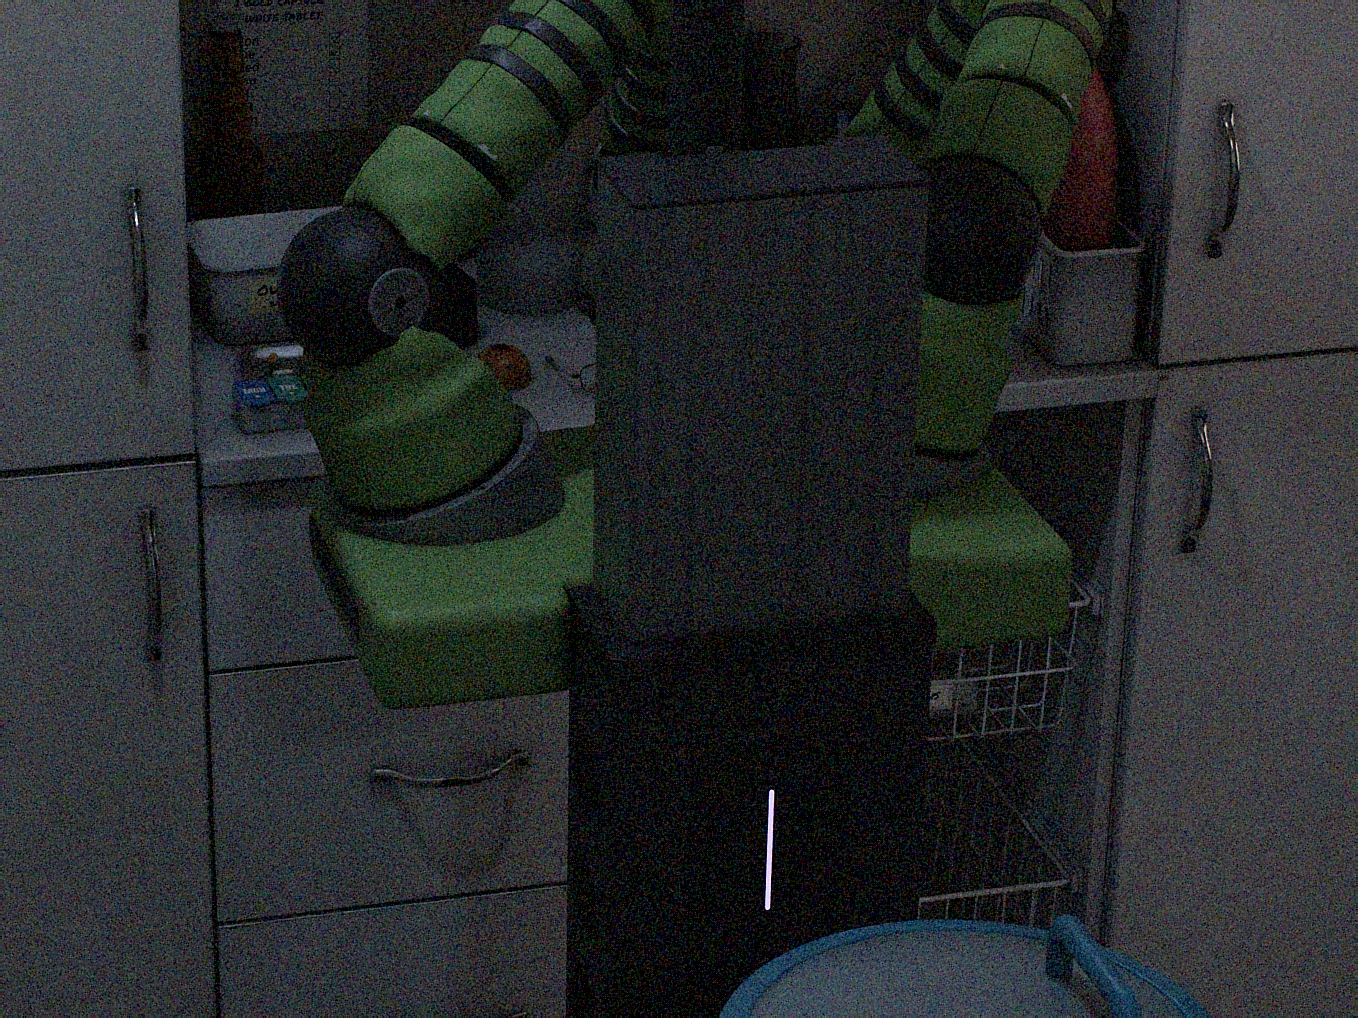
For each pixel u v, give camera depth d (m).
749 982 1.951
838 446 2.598
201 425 3.402
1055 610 2.789
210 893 3.529
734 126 2.659
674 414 2.557
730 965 2.736
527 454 2.791
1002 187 2.821
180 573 3.384
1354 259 3.532
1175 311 3.510
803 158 2.567
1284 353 3.571
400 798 3.535
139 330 3.261
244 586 3.404
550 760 3.556
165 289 3.267
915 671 2.671
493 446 2.775
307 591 3.421
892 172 2.540
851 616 2.658
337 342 2.723
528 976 3.652
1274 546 3.645
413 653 2.676
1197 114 3.429
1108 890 3.790
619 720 2.629
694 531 2.599
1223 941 3.830
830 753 2.680
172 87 3.192
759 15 3.850
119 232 3.235
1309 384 3.577
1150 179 3.498
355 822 3.534
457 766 3.535
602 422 2.628
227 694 3.446
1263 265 3.511
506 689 2.707
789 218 2.517
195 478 3.348
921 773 2.708
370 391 2.738
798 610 2.645
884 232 2.538
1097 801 3.746
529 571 2.731
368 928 3.587
